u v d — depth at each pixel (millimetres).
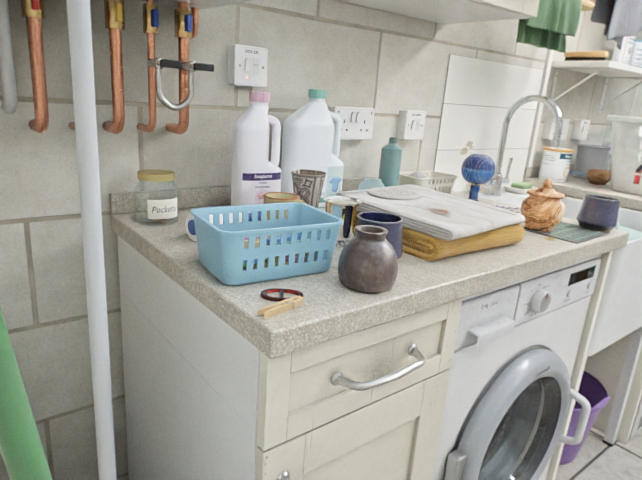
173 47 1036
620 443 1856
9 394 312
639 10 1463
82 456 1158
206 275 742
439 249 864
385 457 850
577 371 1340
